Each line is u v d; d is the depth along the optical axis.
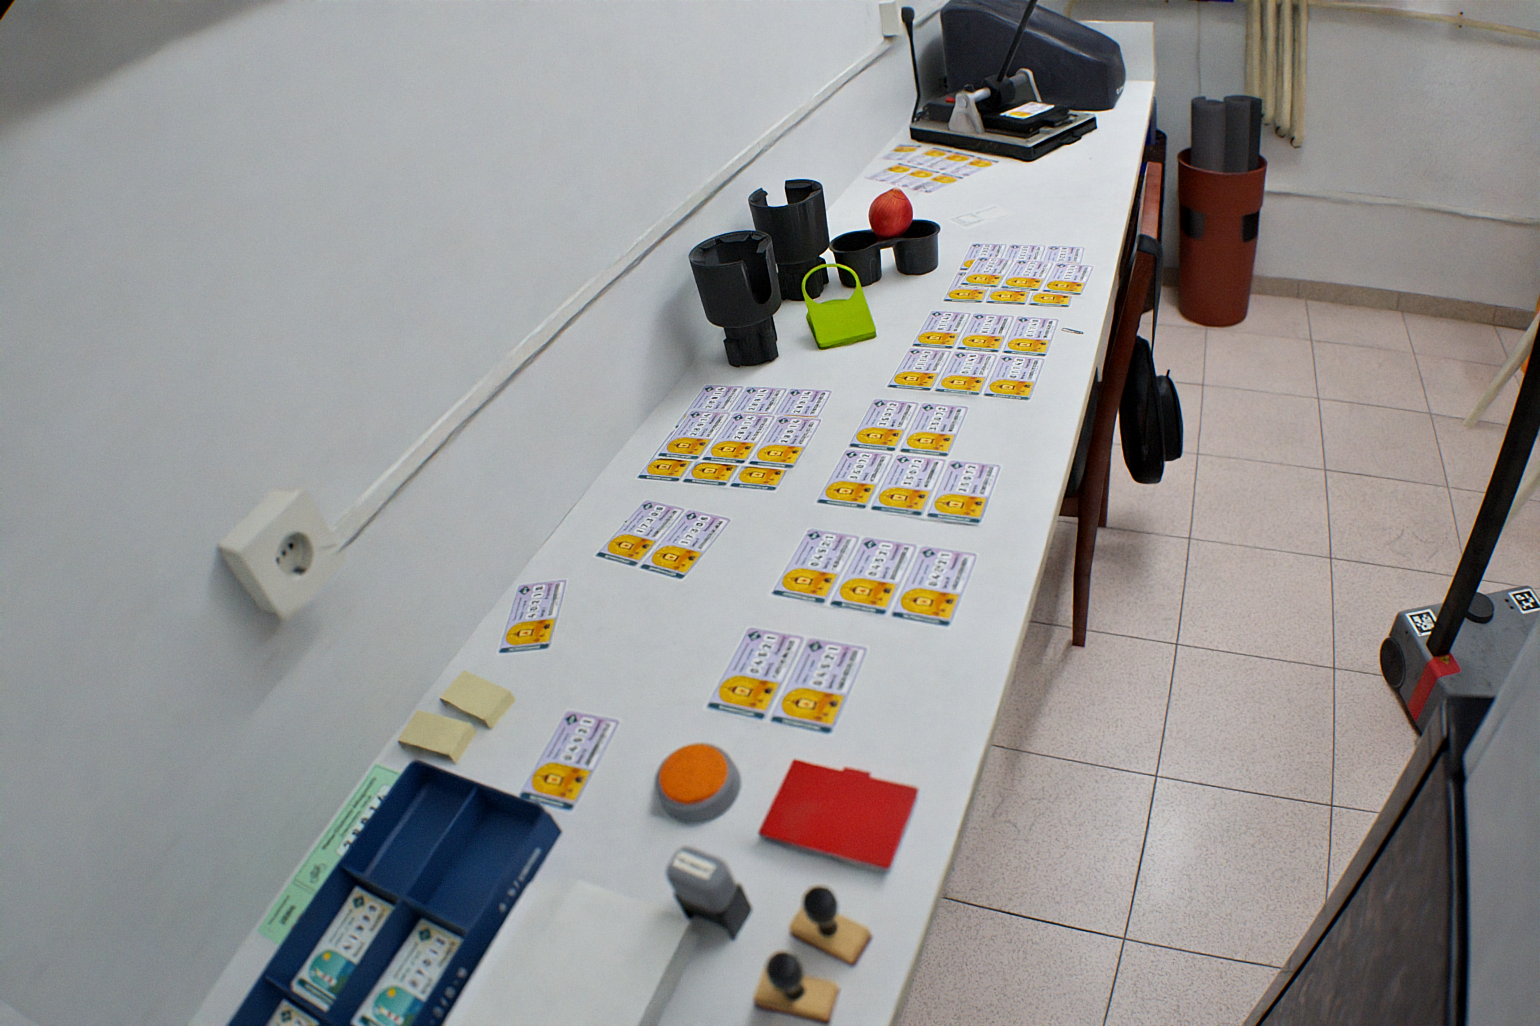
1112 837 1.504
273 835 0.757
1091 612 1.898
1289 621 1.763
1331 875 1.343
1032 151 1.729
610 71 1.051
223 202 0.628
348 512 0.802
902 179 1.775
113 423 0.576
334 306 0.755
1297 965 0.934
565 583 1.020
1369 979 0.651
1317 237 2.528
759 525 1.034
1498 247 2.247
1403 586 1.755
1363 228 2.436
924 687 0.819
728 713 0.838
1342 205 2.422
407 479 0.872
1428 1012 0.495
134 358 0.584
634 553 1.038
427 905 0.729
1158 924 1.365
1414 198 2.293
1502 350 2.301
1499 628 1.431
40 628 0.536
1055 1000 1.311
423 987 0.666
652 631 0.939
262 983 0.653
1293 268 2.633
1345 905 0.811
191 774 0.672
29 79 0.448
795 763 0.765
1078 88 1.919
